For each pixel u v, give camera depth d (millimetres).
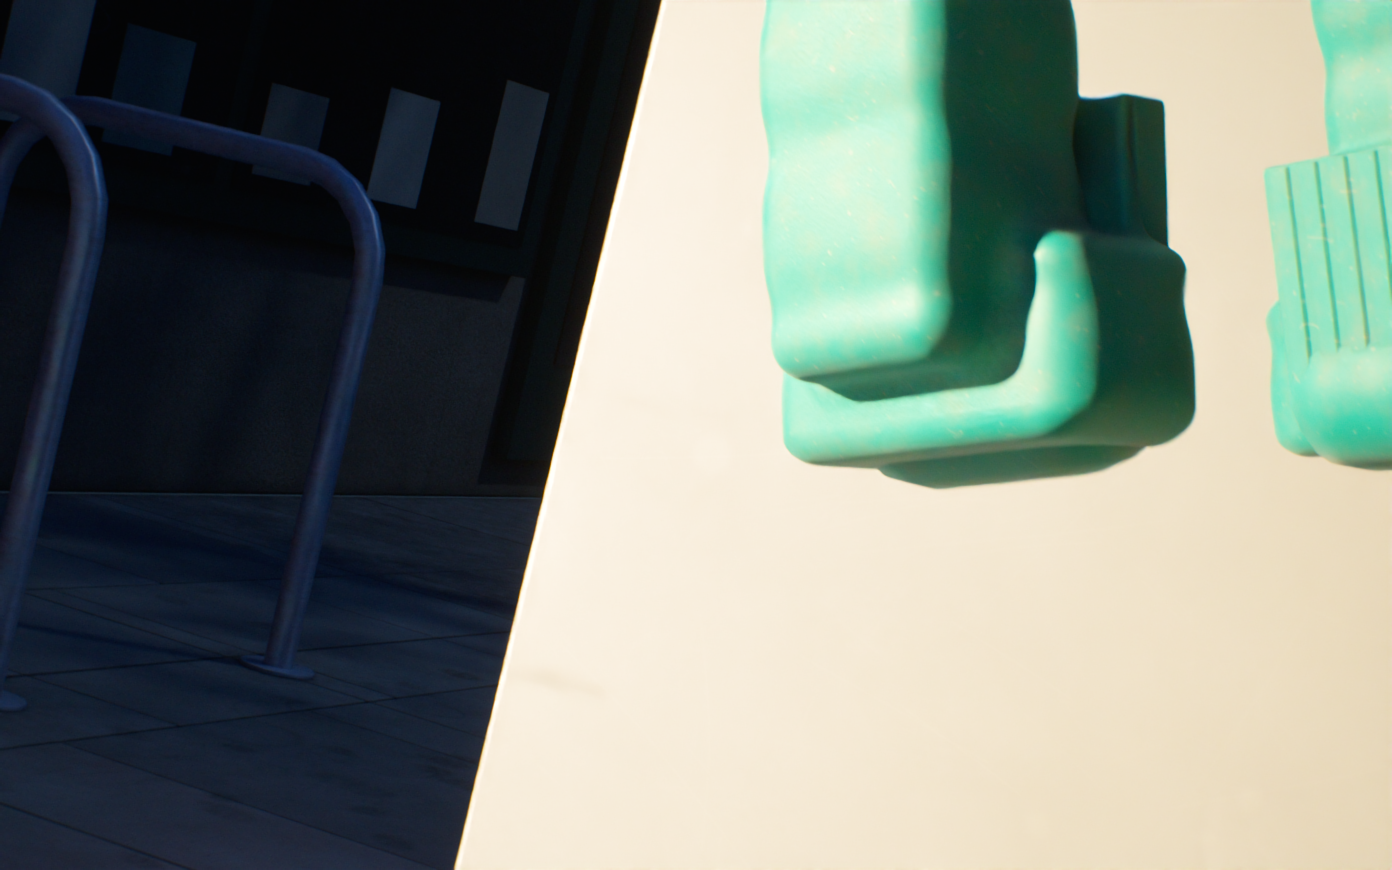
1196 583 505
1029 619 515
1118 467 510
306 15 6427
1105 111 351
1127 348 332
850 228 340
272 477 6913
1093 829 510
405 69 6902
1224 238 505
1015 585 516
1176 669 506
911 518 524
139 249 6148
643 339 543
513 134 7511
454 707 4711
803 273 346
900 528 524
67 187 5765
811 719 529
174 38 5968
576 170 7938
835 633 528
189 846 3393
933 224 332
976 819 518
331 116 6637
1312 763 497
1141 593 508
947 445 345
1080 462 344
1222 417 504
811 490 530
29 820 3336
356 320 4601
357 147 6782
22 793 3454
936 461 356
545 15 7516
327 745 4165
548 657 548
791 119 350
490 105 7355
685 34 541
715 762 536
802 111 348
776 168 352
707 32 540
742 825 534
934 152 333
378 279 4607
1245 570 502
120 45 5801
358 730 4329
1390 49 418
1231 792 502
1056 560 514
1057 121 345
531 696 549
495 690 4966
